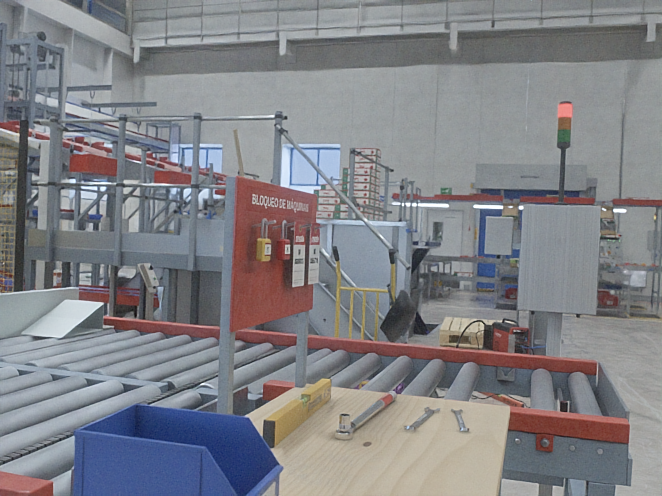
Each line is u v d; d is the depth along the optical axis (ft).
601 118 52.998
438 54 56.826
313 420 4.594
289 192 4.976
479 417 4.855
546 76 54.222
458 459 3.891
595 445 5.651
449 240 56.838
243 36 60.047
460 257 45.927
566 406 7.240
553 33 53.625
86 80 58.975
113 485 2.758
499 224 9.760
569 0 53.634
